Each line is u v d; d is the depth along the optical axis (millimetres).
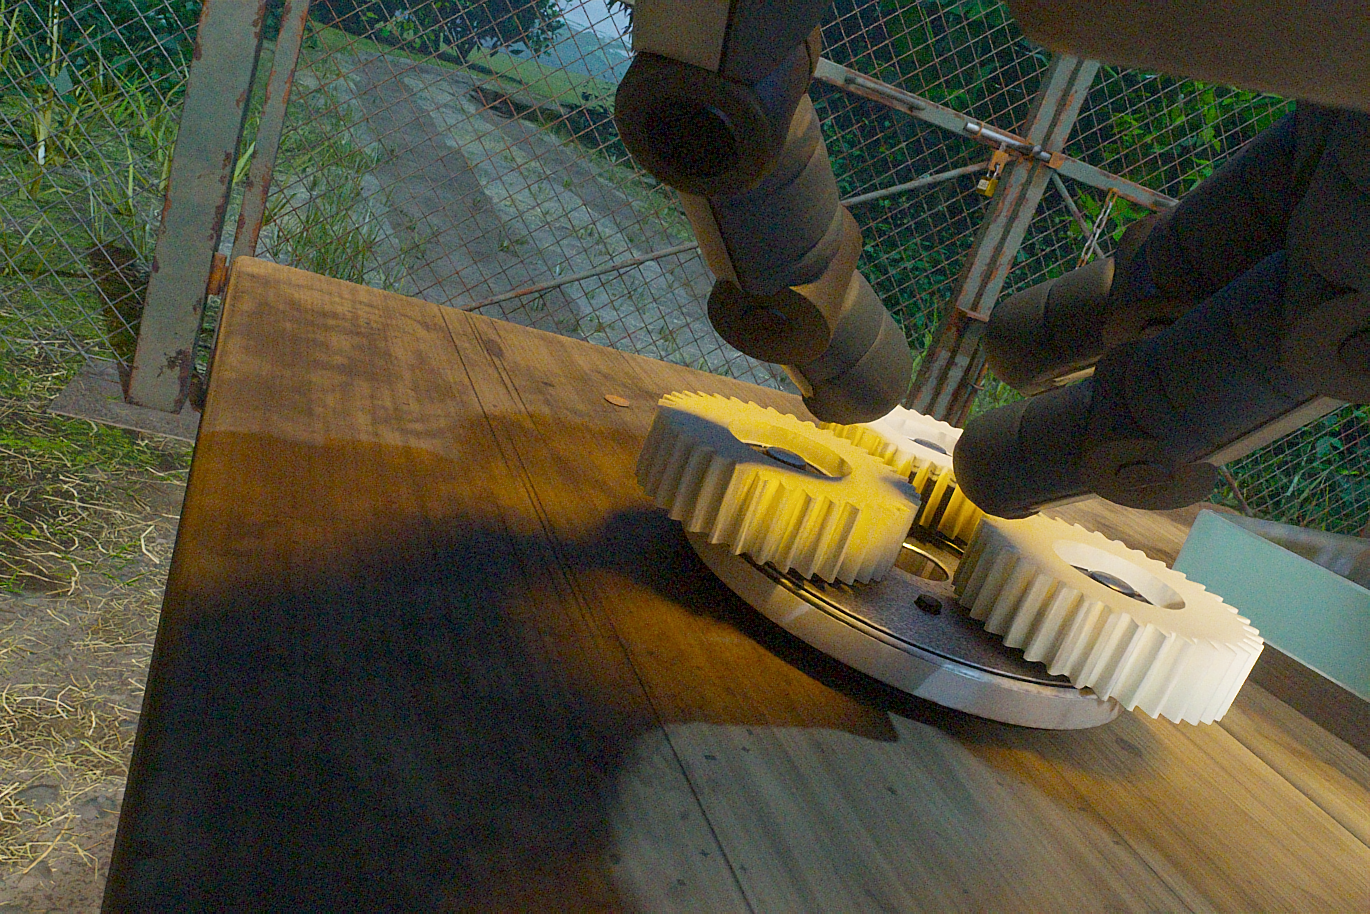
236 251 2048
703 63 115
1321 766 205
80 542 1611
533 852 109
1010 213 2414
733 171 127
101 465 1851
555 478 209
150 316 2055
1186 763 185
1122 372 136
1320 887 159
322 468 177
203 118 1949
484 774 118
